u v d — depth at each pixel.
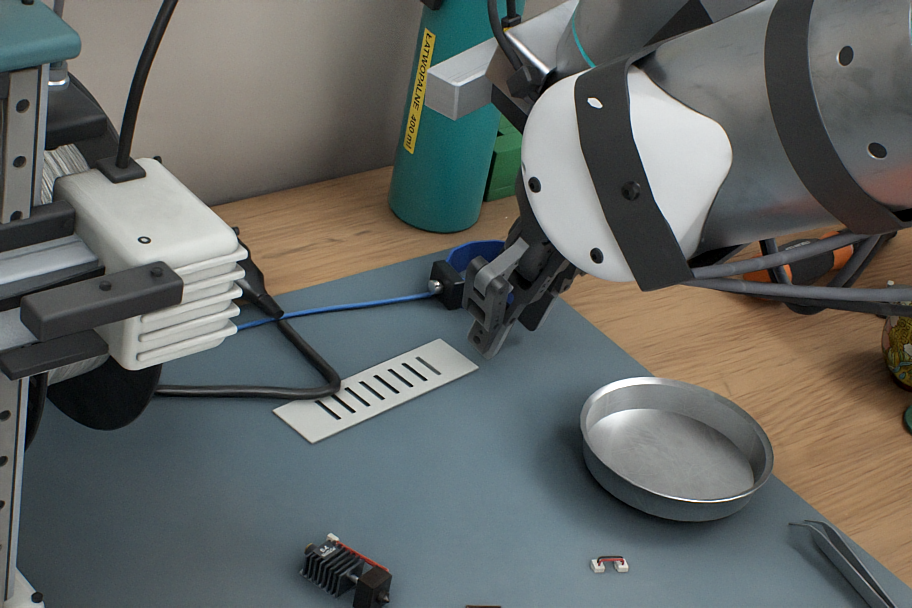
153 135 1.290
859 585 1.124
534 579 1.092
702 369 1.290
